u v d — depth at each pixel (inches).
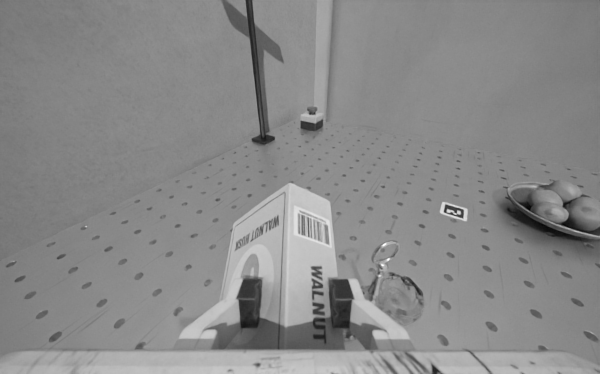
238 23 26.25
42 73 15.59
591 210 15.15
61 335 11.20
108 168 20.50
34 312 11.80
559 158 32.16
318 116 33.44
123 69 19.09
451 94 35.90
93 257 14.75
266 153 27.74
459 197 19.86
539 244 15.34
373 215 17.97
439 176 22.86
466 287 12.77
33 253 15.07
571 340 10.51
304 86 40.58
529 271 13.59
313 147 29.13
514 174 23.06
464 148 28.47
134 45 19.17
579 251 14.81
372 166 24.74
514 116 32.83
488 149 36.45
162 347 10.42
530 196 18.12
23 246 17.62
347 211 18.41
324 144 29.91
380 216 17.86
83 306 12.05
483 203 19.39
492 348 10.27
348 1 38.11
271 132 33.86
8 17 13.80
